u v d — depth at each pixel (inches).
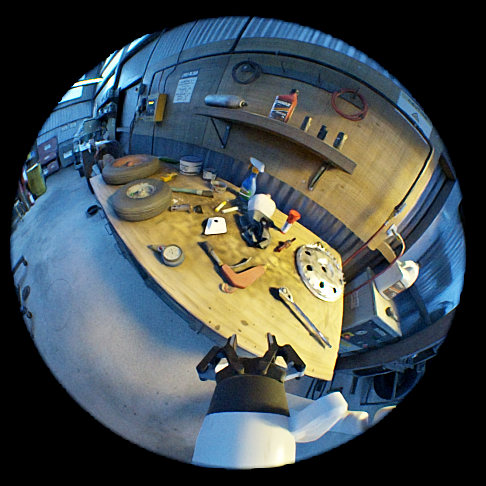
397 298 22.73
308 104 13.28
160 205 16.04
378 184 14.45
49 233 24.34
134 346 24.68
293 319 13.08
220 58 10.37
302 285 16.85
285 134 13.20
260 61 9.47
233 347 6.76
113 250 41.88
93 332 19.73
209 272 14.30
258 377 3.19
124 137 49.19
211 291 12.92
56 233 27.90
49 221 26.60
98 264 35.08
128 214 13.39
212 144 27.38
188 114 24.10
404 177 9.78
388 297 16.23
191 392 21.00
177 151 39.35
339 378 28.40
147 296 37.36
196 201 22.20
